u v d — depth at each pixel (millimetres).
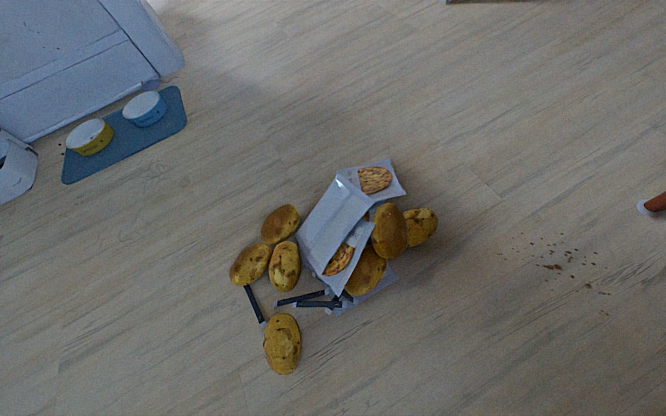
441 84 715
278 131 748
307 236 522
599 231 463
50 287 632
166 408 457
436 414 385
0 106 875
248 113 813
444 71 738
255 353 473
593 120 573
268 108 807
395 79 761
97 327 557
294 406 423
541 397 373
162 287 574
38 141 968
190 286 563
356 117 715
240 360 472
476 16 833
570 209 491
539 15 777
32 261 684
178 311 540
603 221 470
